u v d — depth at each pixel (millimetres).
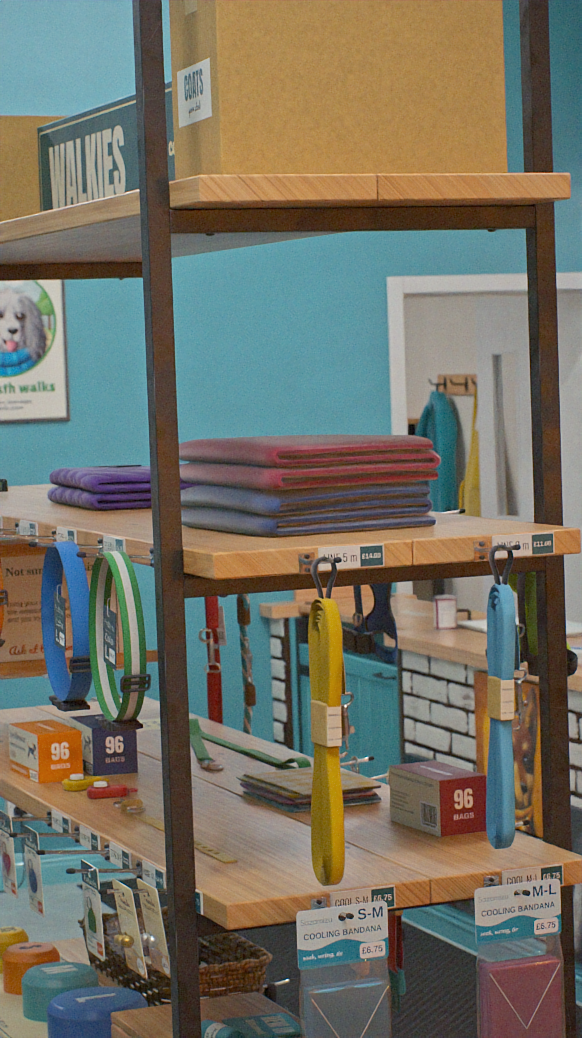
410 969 7243
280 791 2994
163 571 2532
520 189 2569
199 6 2543
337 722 2446
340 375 8946
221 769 3275
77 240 3114
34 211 3676
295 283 8859
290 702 8798
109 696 2661
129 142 3252
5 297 8444
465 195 2545
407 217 2616
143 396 8662
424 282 9038
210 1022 2754
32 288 8479
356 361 8967
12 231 3070
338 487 2680
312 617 2474
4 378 8458
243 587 2567
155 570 2549
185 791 2554
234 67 2498
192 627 8779
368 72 2543
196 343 8727
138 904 8234
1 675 3846
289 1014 2887
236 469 2690
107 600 2577
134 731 3279
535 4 2660
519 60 9155
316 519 2649
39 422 8523
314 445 2641
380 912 2481
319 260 8890
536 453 2704
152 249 2509
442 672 7545
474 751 7370
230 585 2561
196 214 2525
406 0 2552
